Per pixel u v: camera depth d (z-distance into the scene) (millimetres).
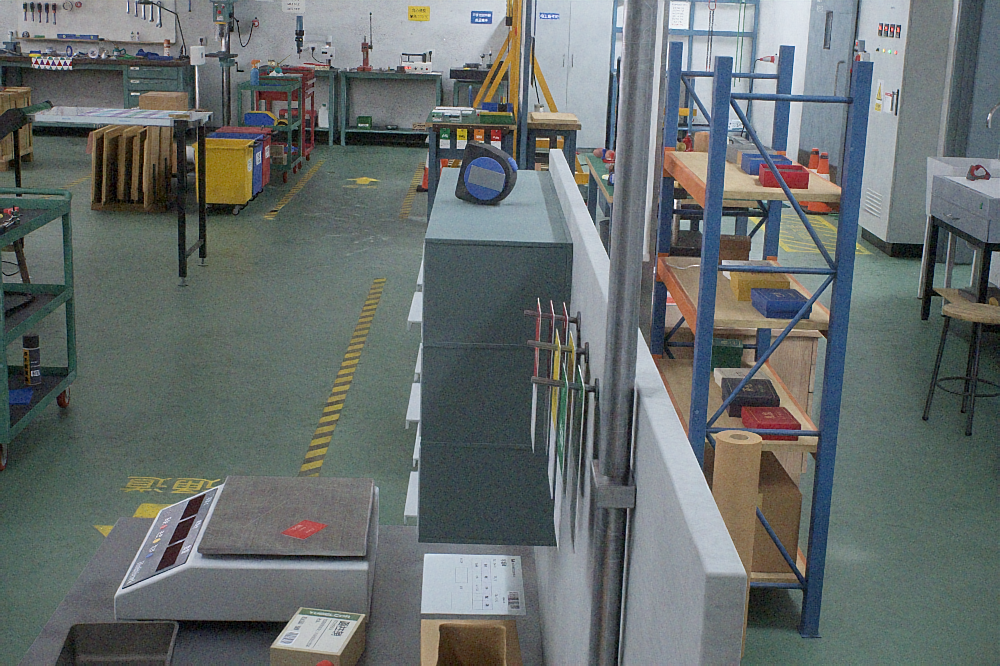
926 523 4859
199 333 7071
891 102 9648
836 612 4131
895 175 9726
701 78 15657
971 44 9341
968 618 4121
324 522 1976
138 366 6440
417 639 1887
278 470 5151
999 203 6921
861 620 4083
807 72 13365
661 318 4723
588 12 15031
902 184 9733
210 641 1860
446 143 9895
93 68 14892
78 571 4223
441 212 1680
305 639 1765
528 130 11154
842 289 3730
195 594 1874
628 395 857
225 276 8428
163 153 10867
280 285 8237
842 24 12101
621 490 854
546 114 10732
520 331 1536
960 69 9380
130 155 10682
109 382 6173
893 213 9781
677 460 734
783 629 4008
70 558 4314
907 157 9688
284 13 15449
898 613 4139
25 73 15582
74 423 5598
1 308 4825
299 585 1878
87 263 8658
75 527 4555
